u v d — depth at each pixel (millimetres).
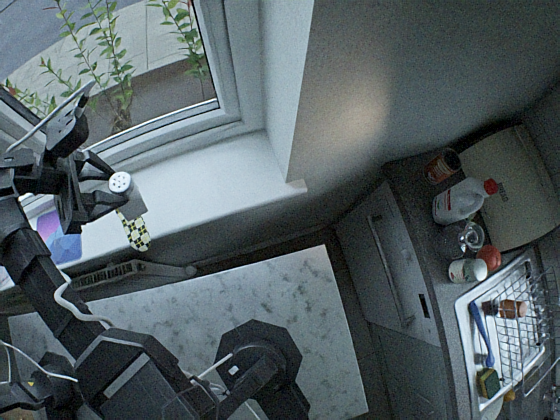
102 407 163
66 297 172
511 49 243
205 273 1515
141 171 645
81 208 260
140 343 175
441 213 599
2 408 275
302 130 405
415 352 839
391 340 1042
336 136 458
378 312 1108
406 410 979
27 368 523
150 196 627
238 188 628
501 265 607
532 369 534
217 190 628
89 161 304
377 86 327
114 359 167
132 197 366
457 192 532
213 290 594
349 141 495
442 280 604
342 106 362
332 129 428
